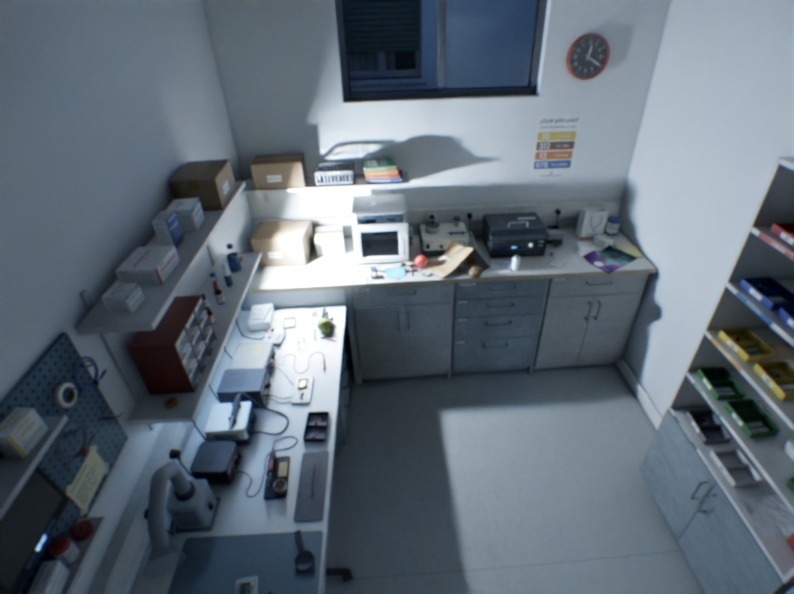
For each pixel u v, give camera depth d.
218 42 2.473
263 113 2.703
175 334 1.514
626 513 2.409
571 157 2.969
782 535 1.680
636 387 3.078
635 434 2.833
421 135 2.835
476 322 2.963
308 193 3.008
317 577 1.485
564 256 2.915
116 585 1.311
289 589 1.455
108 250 1.464
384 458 2.740
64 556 1.091
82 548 1.148
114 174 1.515
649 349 2.919
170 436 1.707
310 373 2.286
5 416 1.004
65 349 1.215
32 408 1.008
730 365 2.074
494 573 2.181
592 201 3.134
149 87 1.772
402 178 2.856
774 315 1.609
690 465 2.075
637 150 2.930
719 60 2.151
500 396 3.129
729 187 2.147
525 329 3.023
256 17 2.417
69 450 1.205
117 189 1.529
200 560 1.534
